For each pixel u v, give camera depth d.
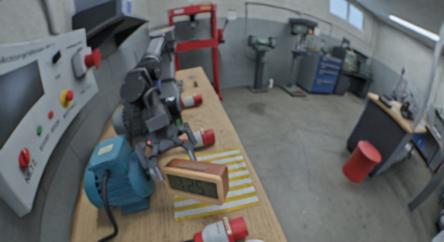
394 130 1.054
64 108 0.239
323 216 1.279
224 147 0.540
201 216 0.384
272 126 2.081
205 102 0.759
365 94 3.226
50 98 0.155
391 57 1.864
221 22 1.845
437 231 0.860
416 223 1.094
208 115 0.674
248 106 2.429
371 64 2.820
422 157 2.003
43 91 0.108
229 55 2.426
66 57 0.150
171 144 0.331
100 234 0.334
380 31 1.507
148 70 0.270
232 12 1.706
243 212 0.395
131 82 0.226
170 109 0.492
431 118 1.378
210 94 0.824
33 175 0.126
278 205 1.355
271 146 1.822
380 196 1.387
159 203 0.405
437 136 1.222
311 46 2.368
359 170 1.369
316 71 2.467
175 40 0.394
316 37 2.278
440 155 1.333
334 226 1.215
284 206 1.348
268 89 2.954
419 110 0.661
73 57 0.185
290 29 2.118
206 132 0.505
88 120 0.529
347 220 1.241
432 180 0.789
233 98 2.620
